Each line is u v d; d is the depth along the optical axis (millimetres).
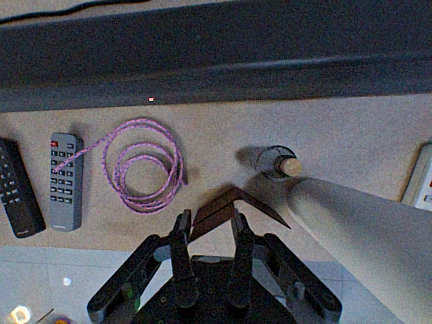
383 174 218
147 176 252
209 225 162
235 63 163
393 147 214
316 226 153
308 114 220
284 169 133
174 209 253
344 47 152
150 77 176
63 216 253
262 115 227
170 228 256
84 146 258
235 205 242
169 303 84
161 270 842
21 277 937
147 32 169
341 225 124
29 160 271
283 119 224
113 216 265
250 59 161
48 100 199
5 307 969
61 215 253
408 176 215
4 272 946
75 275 898
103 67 177
